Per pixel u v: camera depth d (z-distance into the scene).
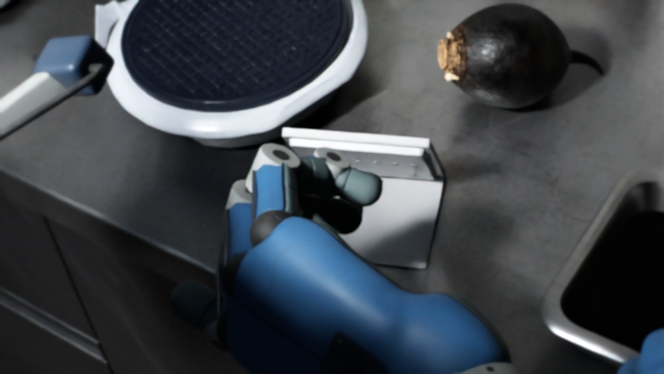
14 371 1.550
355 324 0.700
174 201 1.027
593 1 1.125
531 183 0.997
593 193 0.983
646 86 1.051
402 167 0.967
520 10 1.006
